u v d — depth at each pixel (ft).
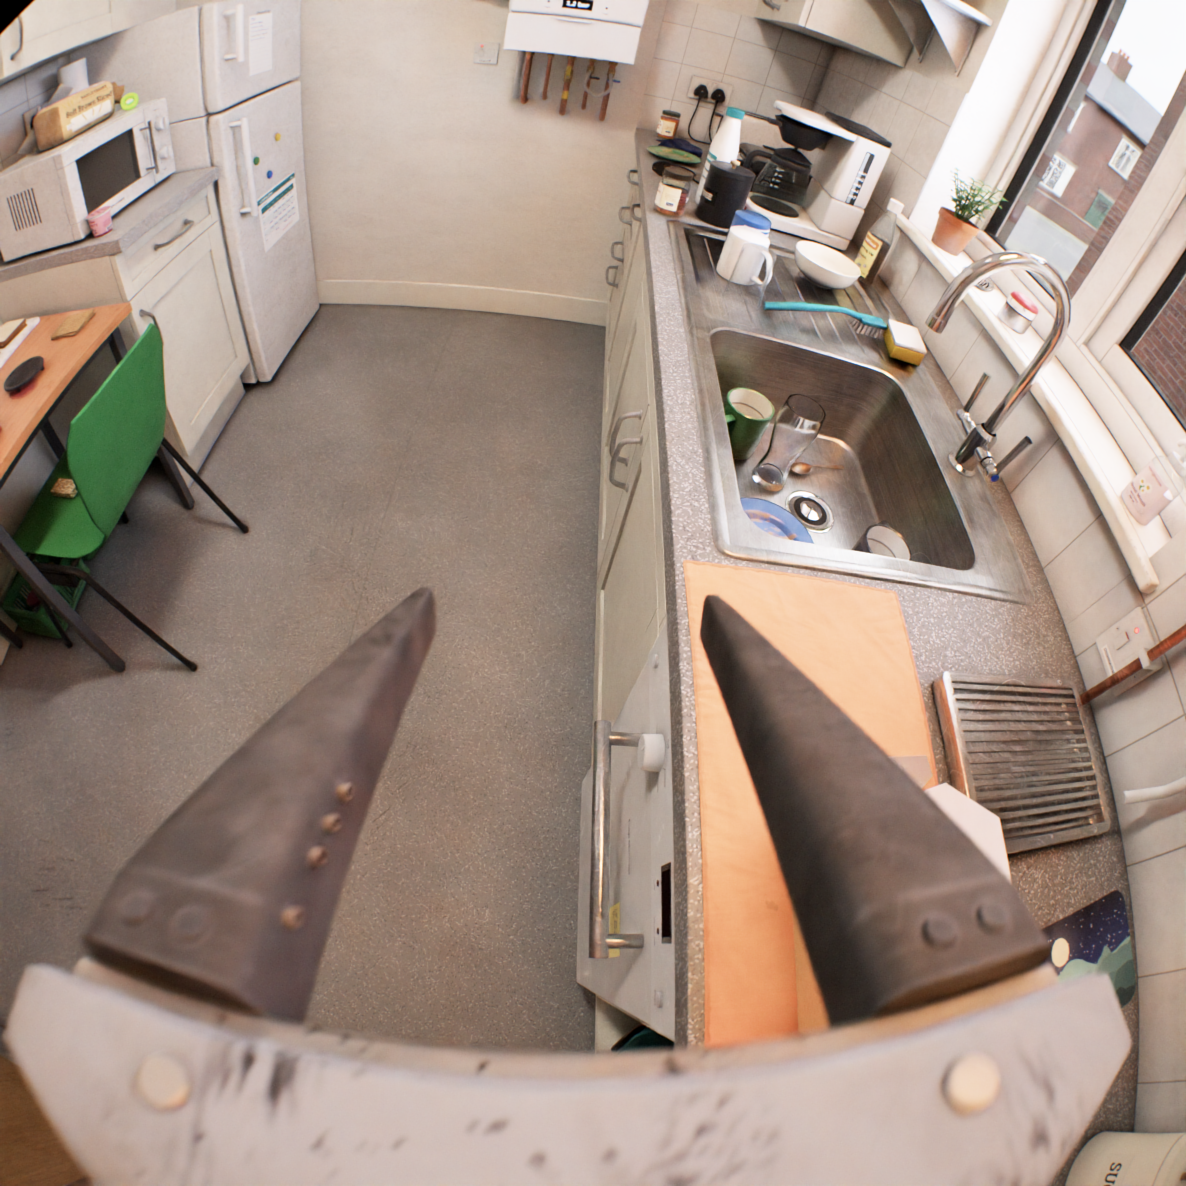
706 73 4.665
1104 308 2.190
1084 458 2.027
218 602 4.626
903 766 1.327
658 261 3.161
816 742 0.290
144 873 0.169
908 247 3.476
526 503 5.832
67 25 1.313
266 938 0.169
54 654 3.935
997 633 2.082
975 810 1.251
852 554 2.117
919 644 1.964
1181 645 1.534
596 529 5.816
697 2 3.893
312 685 0.313
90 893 3.056
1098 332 2.306
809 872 0.240
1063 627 2.202
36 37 1.110
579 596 5.371
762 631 1.858
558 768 4.506
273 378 6.237
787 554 2.044
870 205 3.950
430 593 0.455
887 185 3.650
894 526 2.939
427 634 0.443
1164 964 1.243
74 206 2.390
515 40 3.787
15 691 3.628
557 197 6.164
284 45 3.444
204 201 3.747
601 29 3.713
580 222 6.479
